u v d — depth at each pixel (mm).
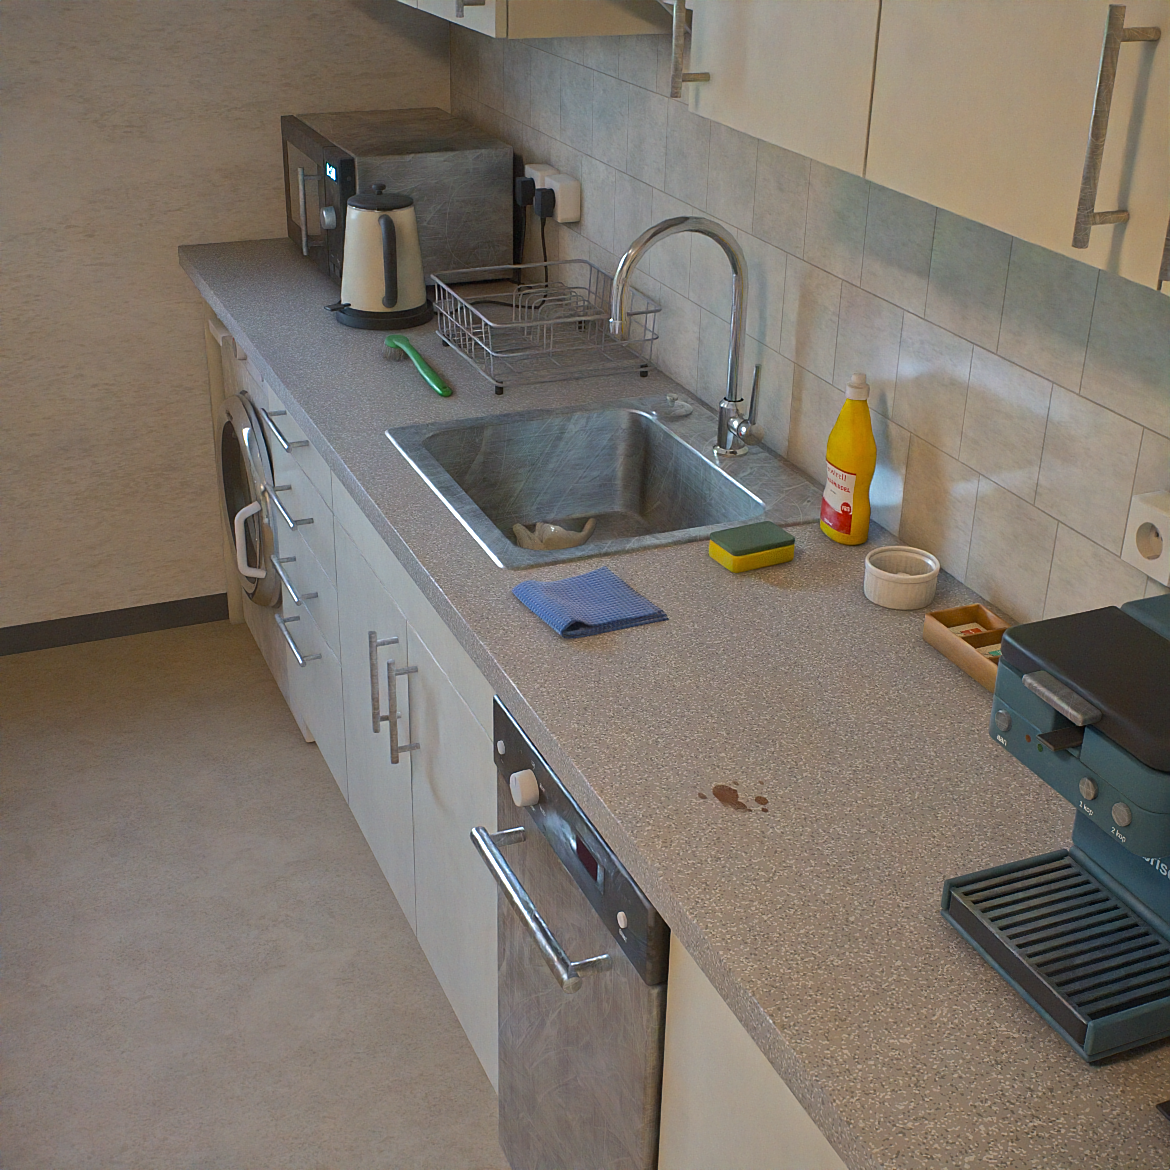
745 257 2397
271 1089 2453
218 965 2709
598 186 2854
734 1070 1462
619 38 2680
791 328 2304
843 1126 1190
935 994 1313
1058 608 1842
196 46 3283
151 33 3239
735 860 1473
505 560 2033
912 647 1854
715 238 2229
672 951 1555
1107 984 1300
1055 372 1782
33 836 3030
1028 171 1272
